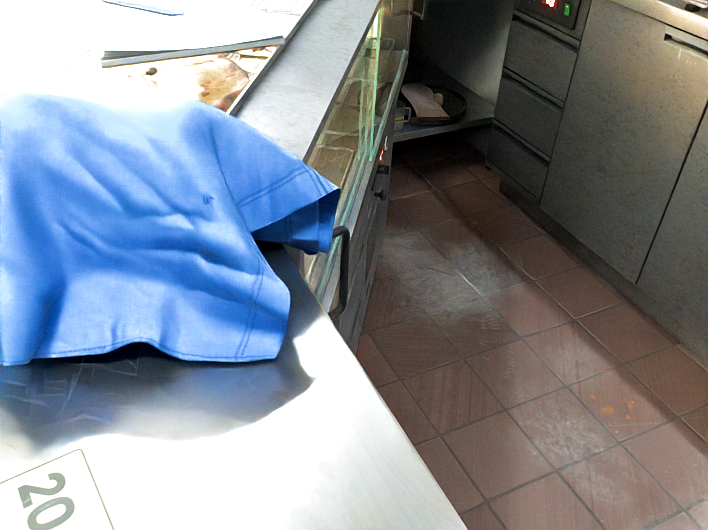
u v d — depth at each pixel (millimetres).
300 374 366
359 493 309
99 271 364
